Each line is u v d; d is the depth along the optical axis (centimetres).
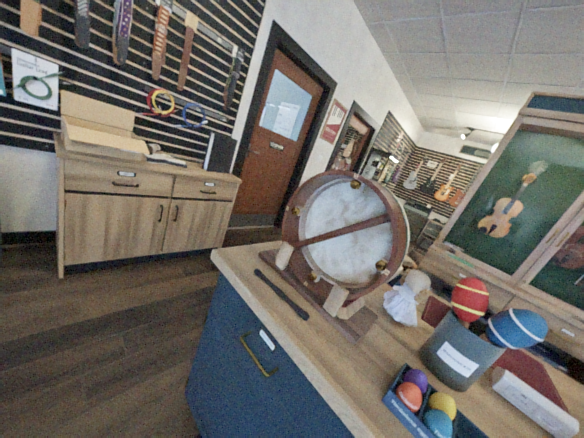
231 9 161.4
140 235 151.7
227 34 167.1
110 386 93.5
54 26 112.6
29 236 144.4
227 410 68.8
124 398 91.5
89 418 82.8
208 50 163.6
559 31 181.7
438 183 571.4
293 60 223.5
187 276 170.4
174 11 140.5
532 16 178.1
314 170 331.0
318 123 284.2
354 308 59.2
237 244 244.2
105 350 105.0
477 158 520.7
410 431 37.6
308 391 47.2
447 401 39.7
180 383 103.6
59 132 131.3
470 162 527.9
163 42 135.3
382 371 47.8
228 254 68.4
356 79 298.3
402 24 241.0
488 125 407.5
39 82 112.8
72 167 111.4
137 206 141.5
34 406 80.6
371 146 422.1
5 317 102.8
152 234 157.3
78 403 85.4
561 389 65.7
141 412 89.5
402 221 51.9
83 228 127.0
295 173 308.2
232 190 187.9
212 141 165.8
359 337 52.9
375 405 40.0
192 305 147.0
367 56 291.6
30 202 138.2
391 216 48.4
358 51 275.5
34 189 136.7
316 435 46.0
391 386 41.1
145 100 152.0
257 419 58.9
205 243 195.1
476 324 54.8
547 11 169.9
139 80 146.0
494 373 59.0
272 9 182.5
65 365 94.5
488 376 59.1
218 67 173.6
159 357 110.6
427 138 588.0
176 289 154.7
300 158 301.8
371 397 41.2
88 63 126.3
